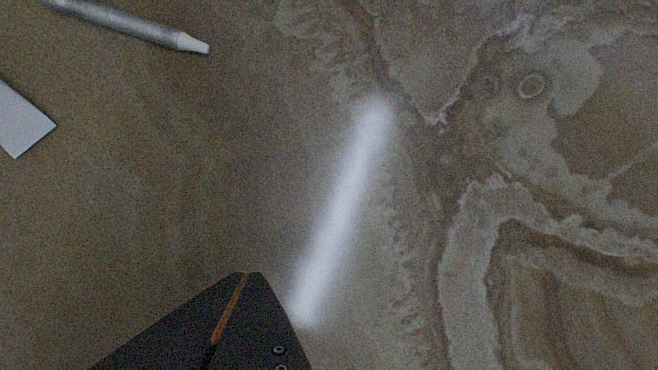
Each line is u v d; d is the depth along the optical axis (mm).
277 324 100
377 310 272
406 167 277
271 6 269
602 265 294
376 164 275
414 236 277
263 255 263
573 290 291
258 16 267
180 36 247
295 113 269
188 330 97
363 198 273
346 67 274
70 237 248
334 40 273
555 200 291
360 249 272
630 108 301
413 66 280
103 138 253
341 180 271
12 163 245
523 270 286
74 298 248
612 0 302
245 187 263
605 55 300
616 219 297
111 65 254
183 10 261
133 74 256
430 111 281
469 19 286
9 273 243
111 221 252
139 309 252
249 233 262
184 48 252
